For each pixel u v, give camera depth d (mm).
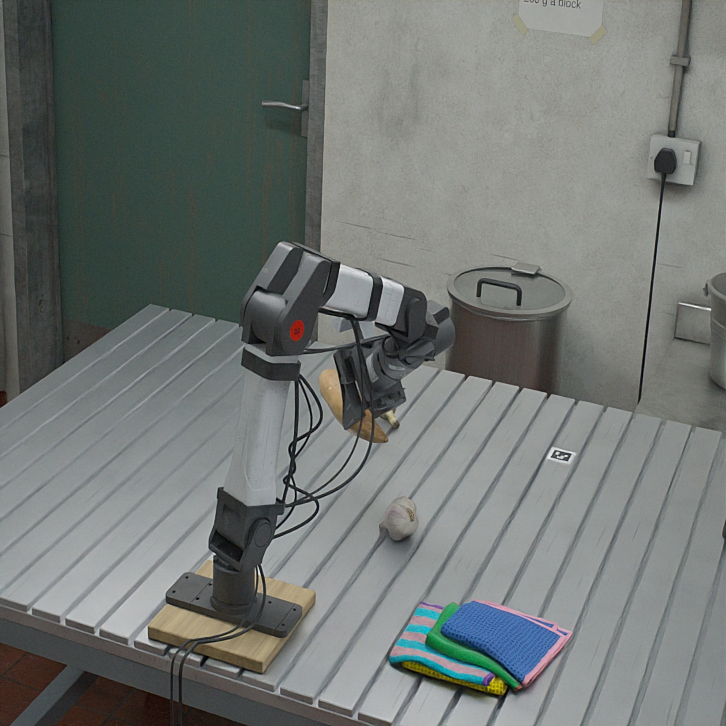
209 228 4093
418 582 2135
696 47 3213
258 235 4030
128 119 4104
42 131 4183
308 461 2466
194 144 4033
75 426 2543
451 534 2267
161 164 4100
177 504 2323
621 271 3441
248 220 4030
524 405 2713
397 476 2433
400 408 2675
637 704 1914
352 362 2188
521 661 1934
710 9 3177
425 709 1861
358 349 2062
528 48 3380
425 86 3519
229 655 1925
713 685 1939
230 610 1979
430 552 2214
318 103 3657
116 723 3187
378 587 2118
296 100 3856
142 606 2043
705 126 3256
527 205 3495
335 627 2019
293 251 1937
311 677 1911
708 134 3258
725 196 3282
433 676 1920
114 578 2105
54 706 2857
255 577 2090
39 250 4268
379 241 3697
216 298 4153
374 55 3553
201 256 4133
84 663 2034
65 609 2027
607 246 3438
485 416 2661
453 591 2118
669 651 2006
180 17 3934
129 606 2041
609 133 3355
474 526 2293
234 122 3957
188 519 2269
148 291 4250
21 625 2062
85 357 2814
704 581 2177
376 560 2186
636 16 3250
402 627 2029
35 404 2617
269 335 1890
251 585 1987
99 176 4205
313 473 2428
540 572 2178
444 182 3571
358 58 3574
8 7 3981
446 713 1866
